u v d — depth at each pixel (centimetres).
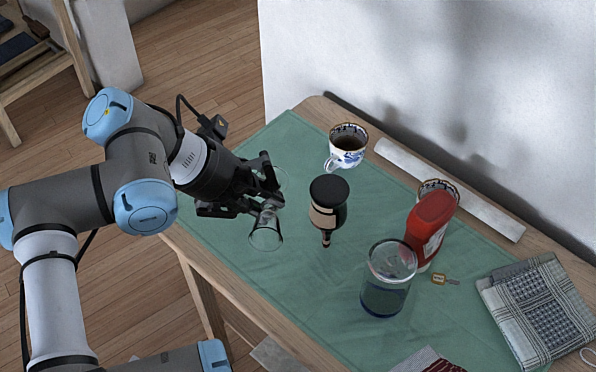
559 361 82.0
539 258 92.3
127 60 222.2
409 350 84.1
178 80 237.6
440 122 103.5
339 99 121.6
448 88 96.8
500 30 81.4
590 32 70.5
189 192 65.3
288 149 110.8
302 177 106.2
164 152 55.8
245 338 132.5
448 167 109.6
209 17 267.7
